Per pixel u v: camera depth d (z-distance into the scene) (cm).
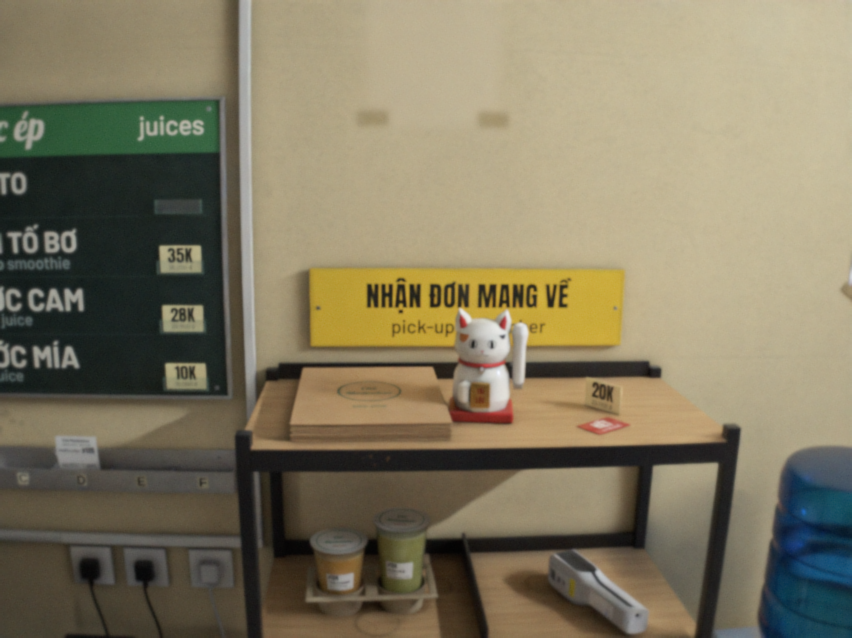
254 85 132.6
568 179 138.7
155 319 137.7
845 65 137.2
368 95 134.0
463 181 137.8
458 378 119.9
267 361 142.2
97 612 150.4
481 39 133.2
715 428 116.7
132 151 131.8
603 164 138.5
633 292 143.4
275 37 131.2
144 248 135.1
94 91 131.1
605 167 138.7
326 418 111.9
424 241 139.5
